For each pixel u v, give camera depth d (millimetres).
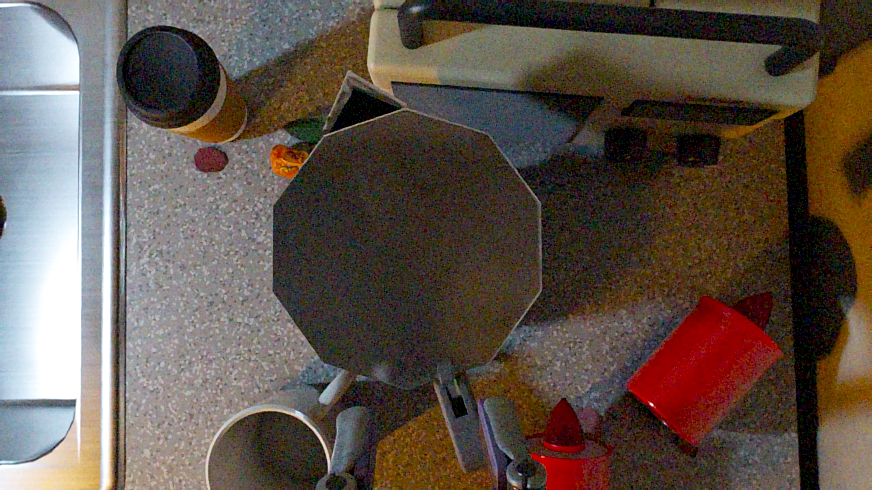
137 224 486
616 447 467
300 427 470
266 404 382
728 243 471
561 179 477
